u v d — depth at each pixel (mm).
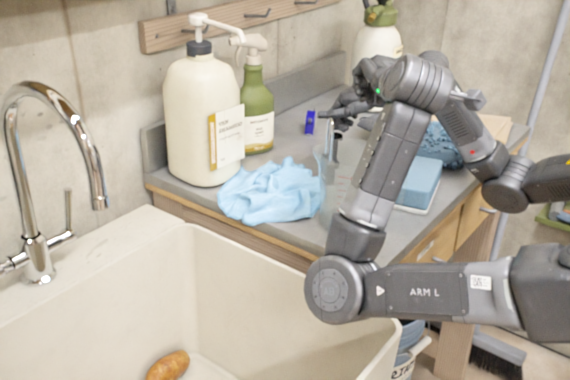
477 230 1699
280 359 1128
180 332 1249
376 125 831
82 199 1183
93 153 777
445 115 1163
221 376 1234
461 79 1962
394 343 896
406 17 1999
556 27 1698
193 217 1248
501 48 1855
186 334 1262
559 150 1863
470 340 1874
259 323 1133
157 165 1280
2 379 932
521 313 678
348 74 1908
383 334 958
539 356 2095
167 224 1165
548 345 2132
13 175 912
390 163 807
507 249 2086
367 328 974
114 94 1170
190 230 1169
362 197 812
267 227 1105
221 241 1127
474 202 1368
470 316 714
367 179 809
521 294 670
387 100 868
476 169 1221
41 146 1075
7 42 973
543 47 1785
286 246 1094
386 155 804
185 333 1260
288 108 1629
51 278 1001
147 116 1256
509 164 1225
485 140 1183
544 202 1182
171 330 1223
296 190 1188
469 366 2038
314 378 1087
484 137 1183
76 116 773
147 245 1106
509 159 1230
